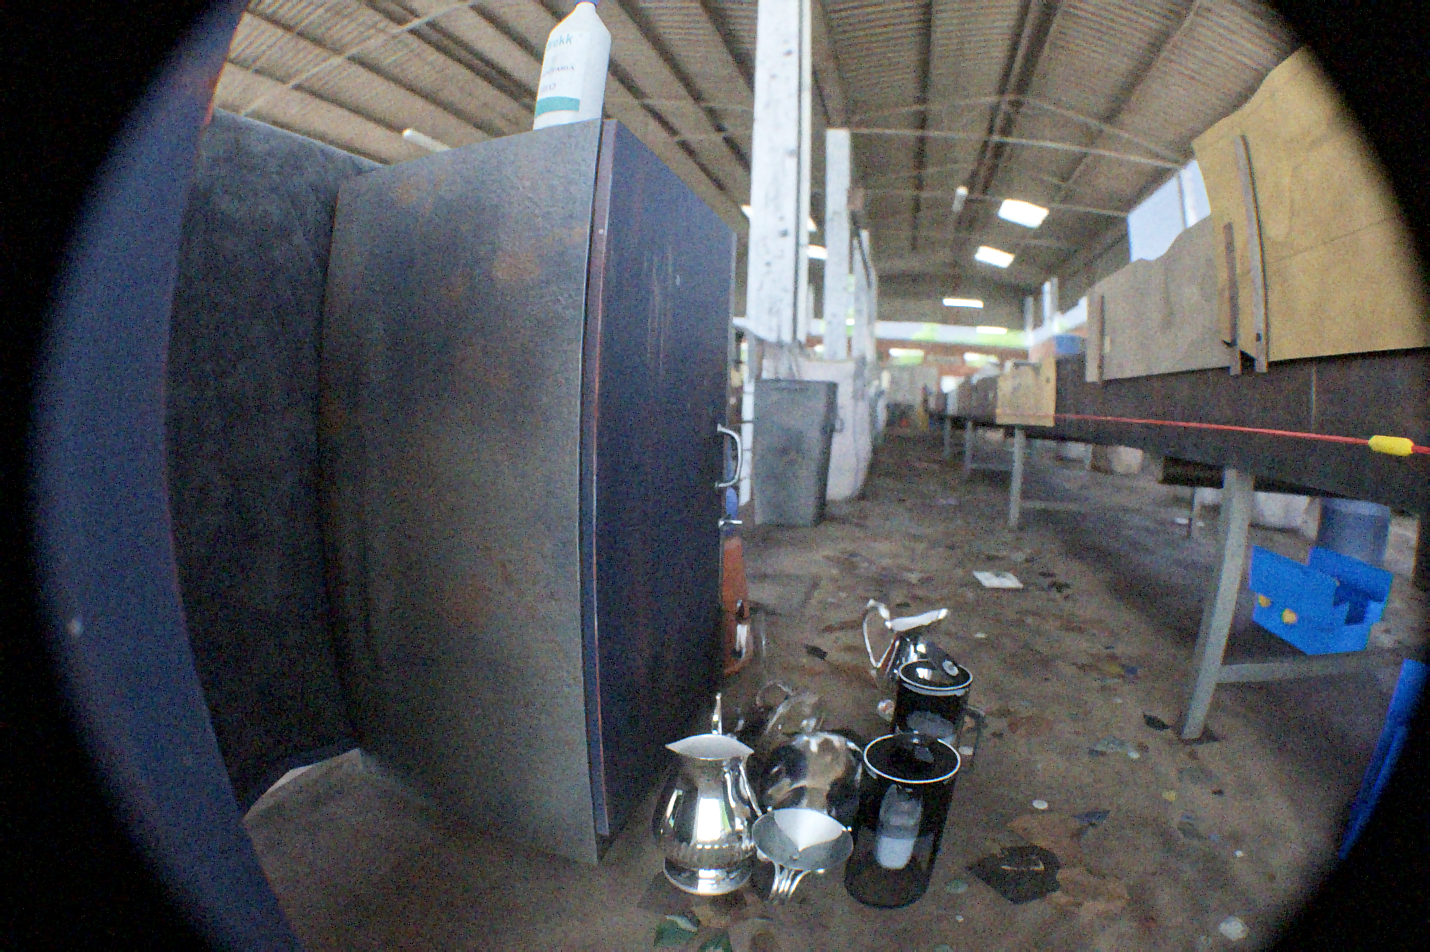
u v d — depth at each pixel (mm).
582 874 719
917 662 976
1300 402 698
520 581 710
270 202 622
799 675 1441
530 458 689
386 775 825
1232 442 940
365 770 838
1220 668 967
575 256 651
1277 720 976
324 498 783
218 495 607
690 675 1061
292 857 598
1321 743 826
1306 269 620
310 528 786
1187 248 1070
